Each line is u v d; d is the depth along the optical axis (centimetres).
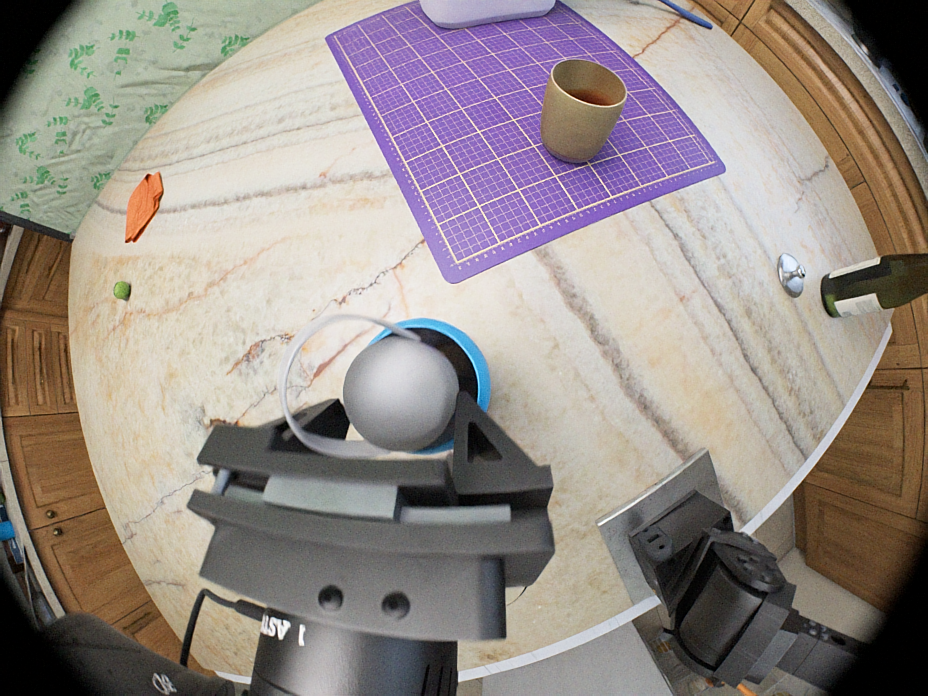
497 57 33.4
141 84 30.5
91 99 22.7
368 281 32.3
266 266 33.8
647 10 32.9
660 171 30.1
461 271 31.2
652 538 22.8
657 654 78.9
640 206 30.3
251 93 37.9
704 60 31.0
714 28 31.4
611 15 33.2
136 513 33.9
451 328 15.1
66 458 52.6
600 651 62.8
